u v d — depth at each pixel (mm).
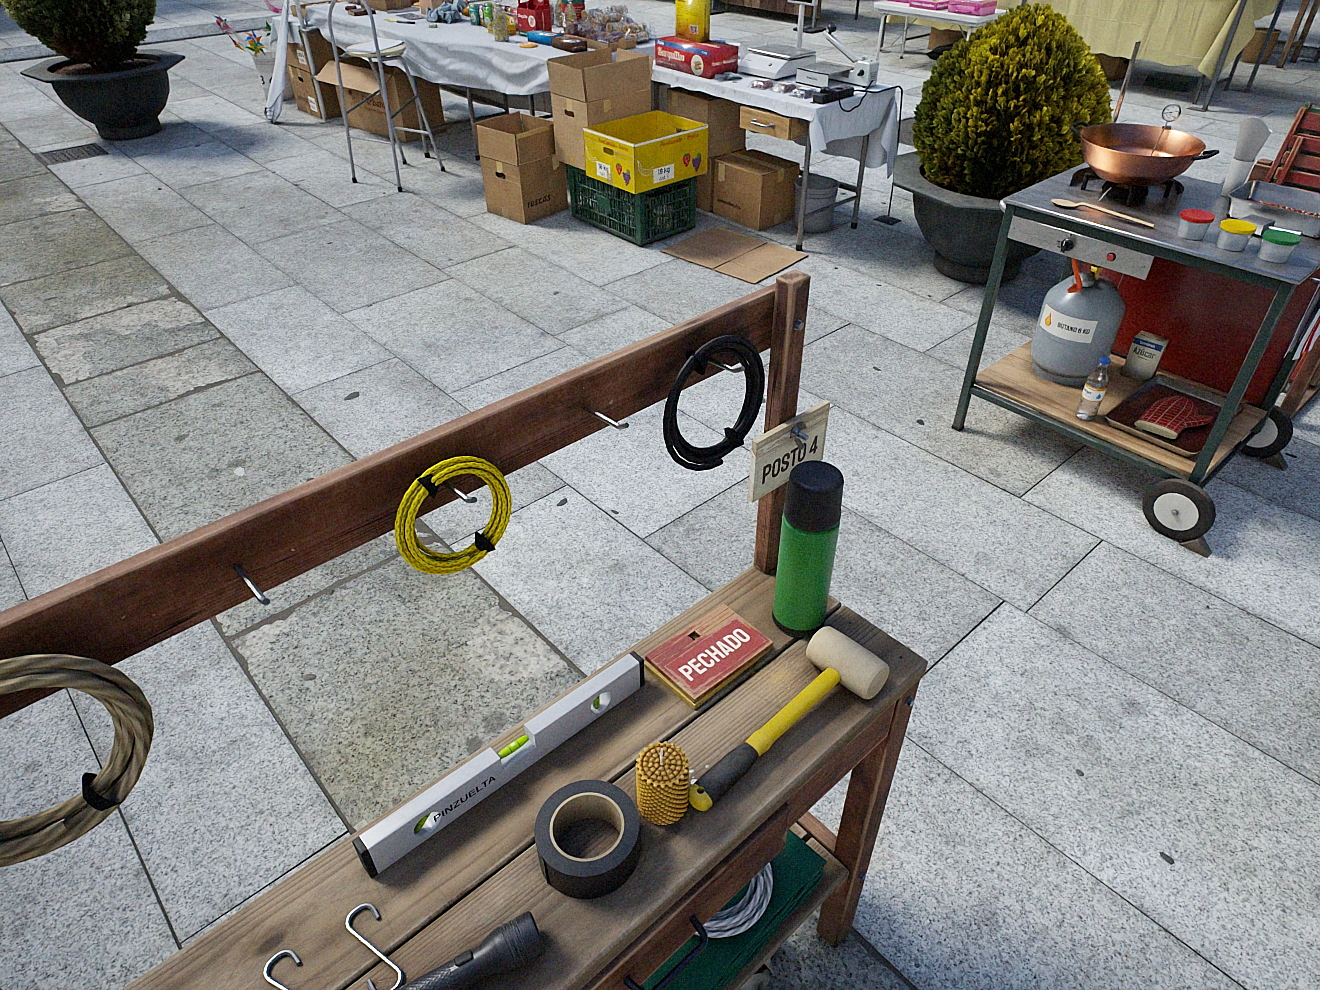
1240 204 2403
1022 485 2827
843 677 1108
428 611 2381
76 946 1669
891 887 1756
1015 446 3005
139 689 664
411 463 788
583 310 3868
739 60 4681
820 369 3438
